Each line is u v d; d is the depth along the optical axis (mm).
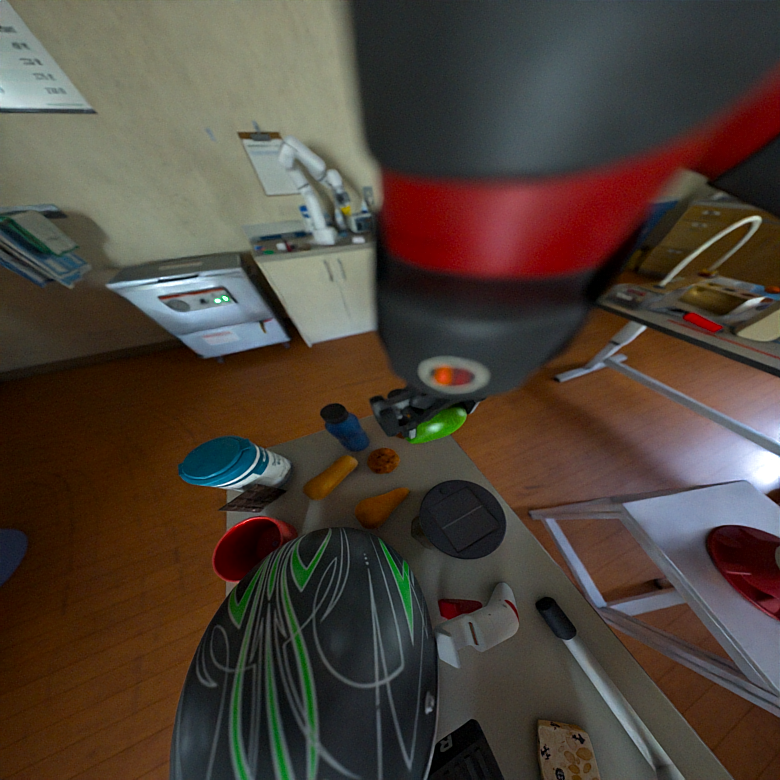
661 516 553
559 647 342
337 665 190
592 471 1201
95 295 1633
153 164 1271
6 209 1212
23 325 1623
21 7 873
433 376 87
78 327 1748
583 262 68
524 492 1135
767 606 431
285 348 2083
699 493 587
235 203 1513
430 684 221
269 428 1453
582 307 61
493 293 63
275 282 1534
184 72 1092
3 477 1265
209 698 182
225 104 1201
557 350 99
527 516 1059
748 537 508
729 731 655
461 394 95
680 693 703
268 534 451
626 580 892
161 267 1441
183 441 1401
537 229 56
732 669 446
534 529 1022
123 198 1329
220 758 159
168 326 1541
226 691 181
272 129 1322
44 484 1230
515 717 300
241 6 1017
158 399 1663
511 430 1395
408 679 203
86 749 661
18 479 1254
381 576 264
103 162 1209
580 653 320
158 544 1019
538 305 60
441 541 375
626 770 272
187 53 1058
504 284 69
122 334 1895
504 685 319
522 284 69
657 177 51
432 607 376
